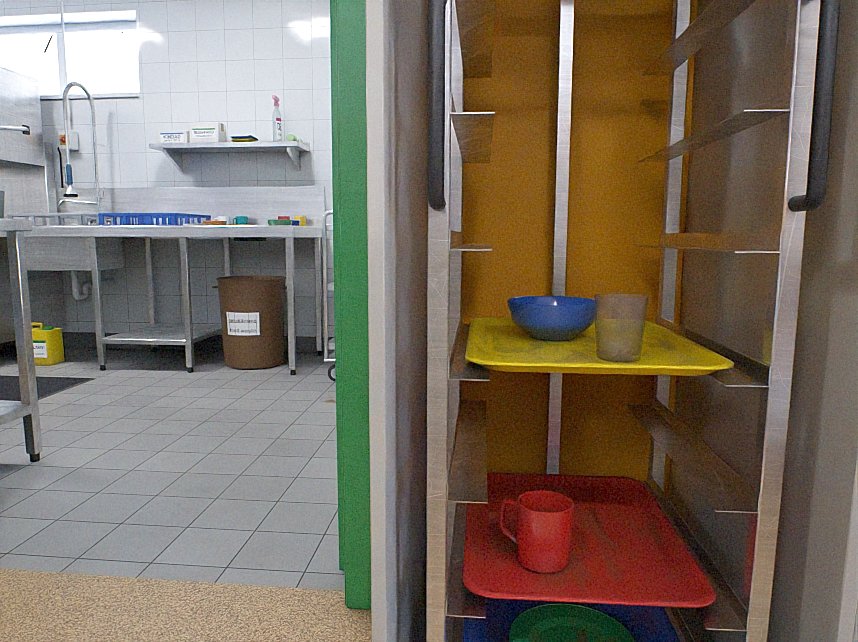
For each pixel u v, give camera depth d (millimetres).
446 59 691
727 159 1007
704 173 1112
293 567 1565
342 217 1270
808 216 751
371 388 682
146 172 4371
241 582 1495
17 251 2168
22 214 3786
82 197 4419
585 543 963
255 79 4213
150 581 1494
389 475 724
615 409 1285
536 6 1191
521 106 1220
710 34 885
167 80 4268
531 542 869
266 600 1421
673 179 1113
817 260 730
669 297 1143
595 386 1283
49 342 3956
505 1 1195
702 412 1105
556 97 1211
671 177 1113
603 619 995
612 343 972
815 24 652
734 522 955
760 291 880
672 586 842
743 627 756
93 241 3726
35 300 4232
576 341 990
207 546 1668
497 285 1272
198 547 1662
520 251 1259
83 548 1649
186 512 1873
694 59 1178
